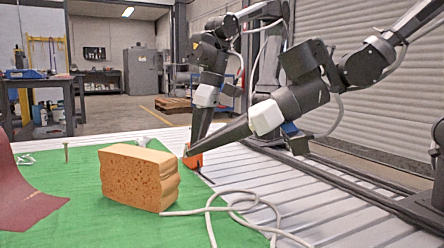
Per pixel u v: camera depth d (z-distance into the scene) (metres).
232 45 5.462
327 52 0.424
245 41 4.997
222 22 0.619
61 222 0.441
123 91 10.967
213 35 0.652
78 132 4.221
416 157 2.545
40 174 0.642
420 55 2.468
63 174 0.643
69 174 0.643
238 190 0.555
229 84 0.598
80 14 9.683
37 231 0.416
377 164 2.827
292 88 0.443
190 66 7.836
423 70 2.447
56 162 0.725
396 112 2.693
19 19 6.194
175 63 7.288
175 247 0.382
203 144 0.450
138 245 0.385
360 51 0.401
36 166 0.694
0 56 6.172
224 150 0.843
